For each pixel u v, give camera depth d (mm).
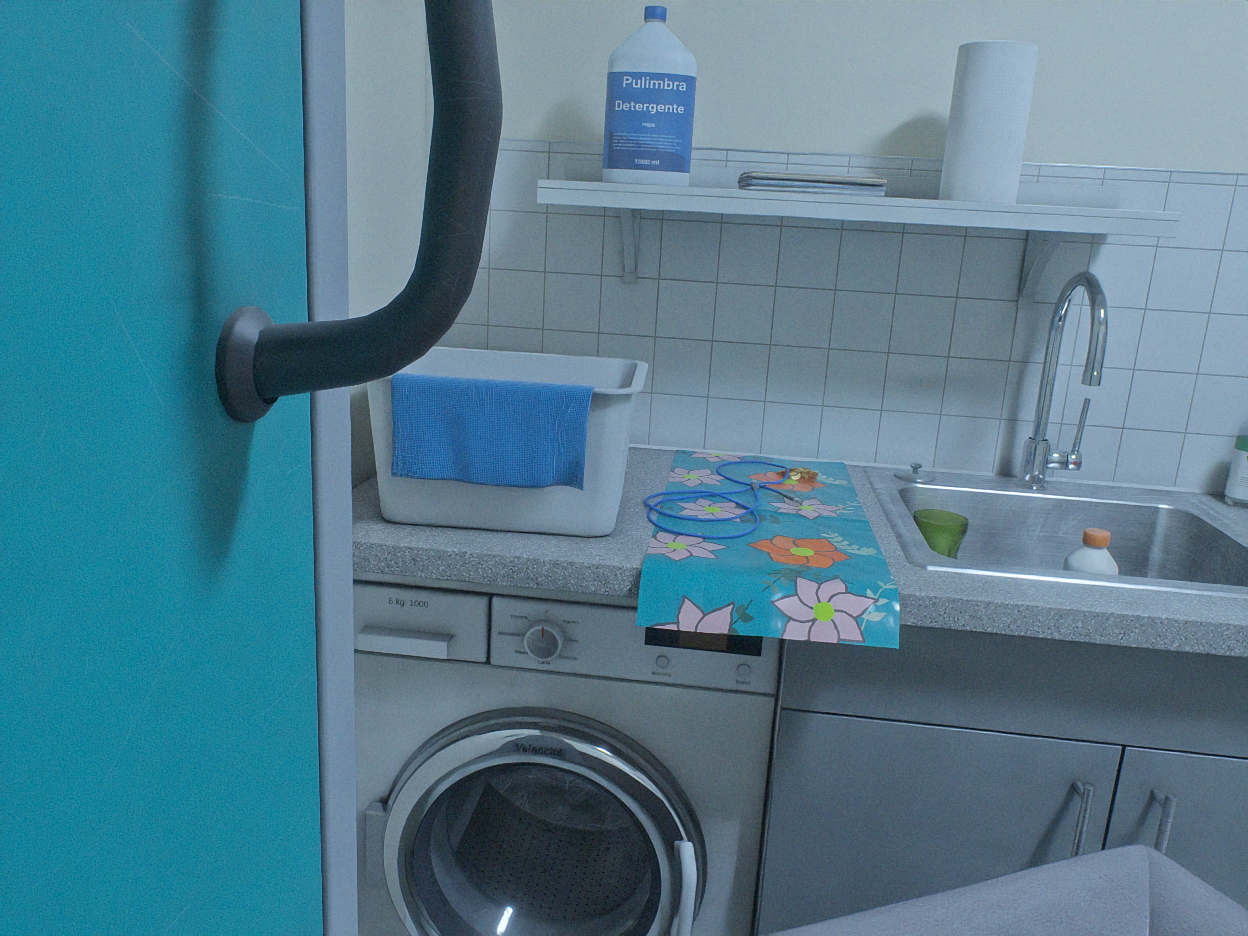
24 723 128
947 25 1554
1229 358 1614
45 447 127
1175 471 1668
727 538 1299
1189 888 943
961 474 1692
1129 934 919
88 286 133
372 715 1354
